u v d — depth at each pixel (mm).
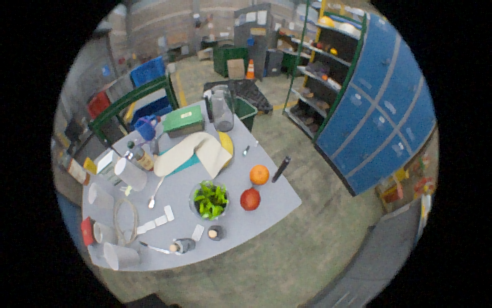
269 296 479
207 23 4112
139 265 151
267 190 356
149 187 327
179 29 3627
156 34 3046
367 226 751
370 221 778
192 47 5076
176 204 310
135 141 444
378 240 397
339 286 303
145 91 711
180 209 302
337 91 850
